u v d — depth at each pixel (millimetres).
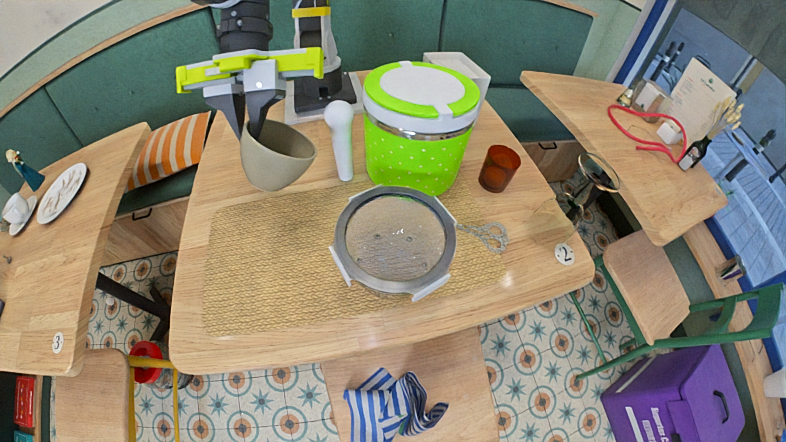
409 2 811
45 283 302
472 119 332
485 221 423
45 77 479
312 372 934
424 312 343
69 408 370
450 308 347
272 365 297
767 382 357
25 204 363
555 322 1058
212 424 777
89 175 464
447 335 600
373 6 801
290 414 840
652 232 444
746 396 464
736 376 546
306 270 365
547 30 965
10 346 212
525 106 1128
